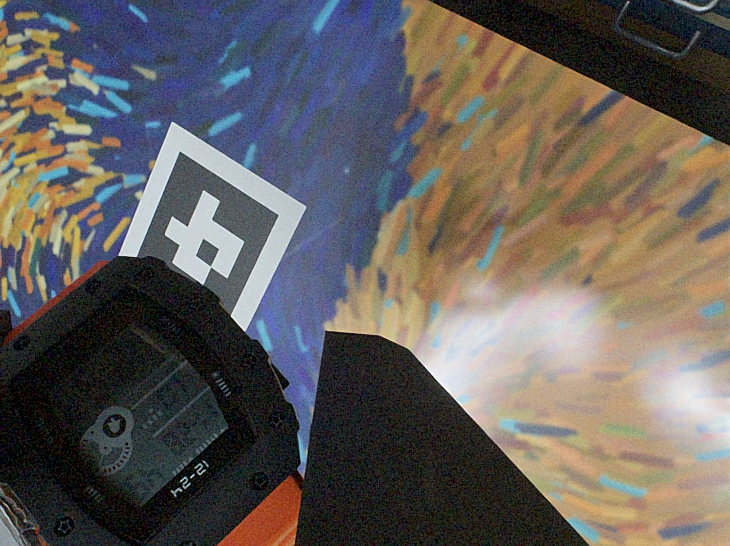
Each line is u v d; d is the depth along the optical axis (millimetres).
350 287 240
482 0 1084
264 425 98
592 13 962
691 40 627
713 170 191
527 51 206
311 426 85
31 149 292
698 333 198
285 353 255
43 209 293
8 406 98
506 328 220
